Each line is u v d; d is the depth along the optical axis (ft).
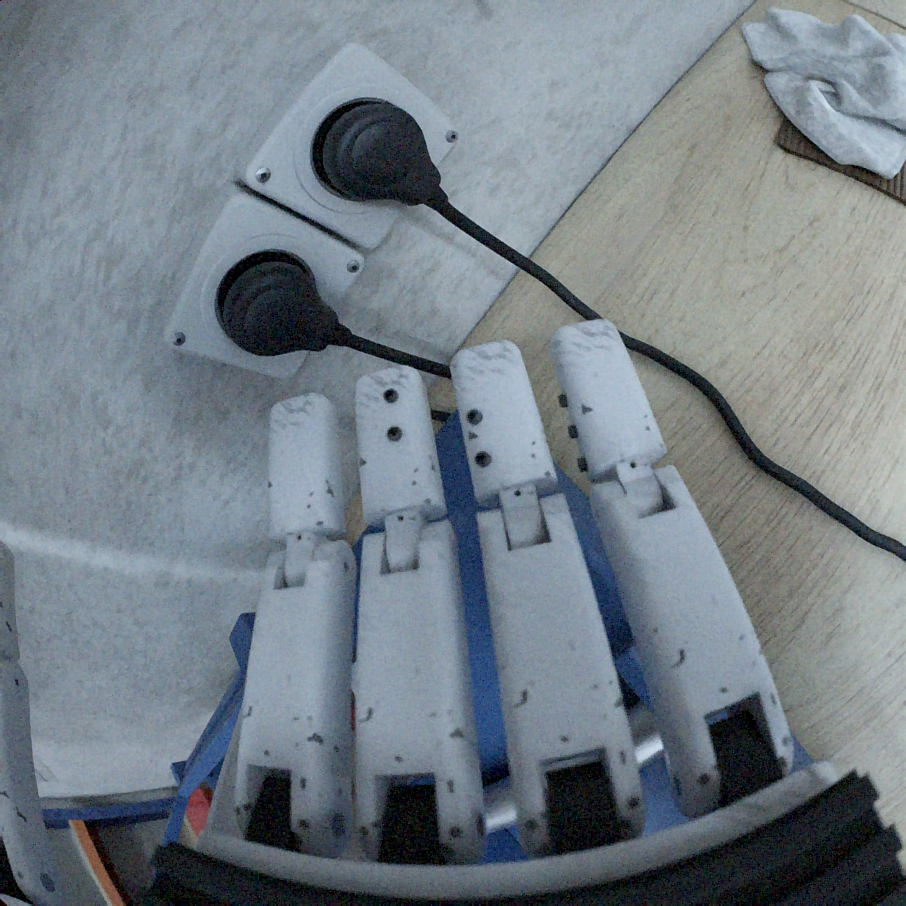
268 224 0.416
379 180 0.394
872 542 0.378
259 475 0.844
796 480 0.472
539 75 0.532
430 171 0.423
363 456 0.239
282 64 0.346
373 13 0.339
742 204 0.559
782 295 0.517
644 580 0.166
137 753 1.491
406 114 0.356
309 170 0.391
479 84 0.506
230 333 0.435
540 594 0.174
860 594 0.387
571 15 0.442
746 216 0.555
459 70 0.472
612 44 0.518
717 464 0.571
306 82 0.324
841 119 0.372
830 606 0.417
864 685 0.340
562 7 0.423
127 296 0.445
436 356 0.918
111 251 0.386
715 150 0.587
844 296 0.442
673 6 0.456
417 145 0.388
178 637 1.039
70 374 0.444
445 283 0.789
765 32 0.443
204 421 0.674
